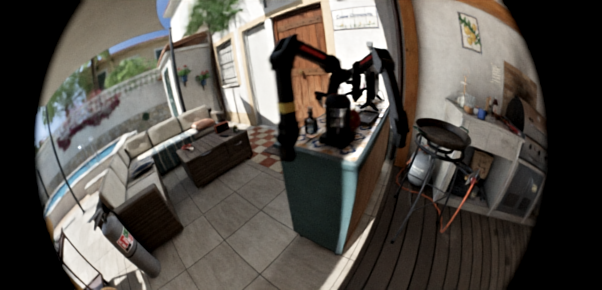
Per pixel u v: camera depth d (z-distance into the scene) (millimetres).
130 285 505
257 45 2644
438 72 1111
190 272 843
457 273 445
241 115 3783
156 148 2202
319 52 532
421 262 699
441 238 779
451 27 725
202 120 2744
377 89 1182
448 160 583
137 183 1299
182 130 2746
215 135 2196
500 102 583
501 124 479
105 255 614
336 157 612
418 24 994
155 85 5427
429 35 977
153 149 2184
